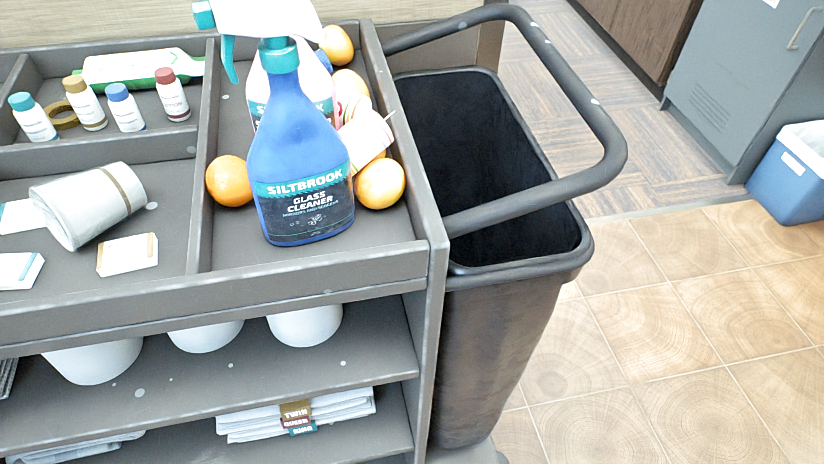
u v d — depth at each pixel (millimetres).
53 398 693
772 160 1963
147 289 481
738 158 2025
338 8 872
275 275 501
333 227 580
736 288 1775
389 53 835
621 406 1488
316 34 430
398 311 793
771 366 1581
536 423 1451
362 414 974
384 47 828
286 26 416
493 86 899
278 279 506
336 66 838
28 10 776
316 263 505
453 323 728
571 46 2861
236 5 391
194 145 666
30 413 678
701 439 1429
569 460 1386
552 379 1540
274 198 521
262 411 885
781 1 1749
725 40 2003
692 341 1634
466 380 877
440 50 961
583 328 1659
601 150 2261
